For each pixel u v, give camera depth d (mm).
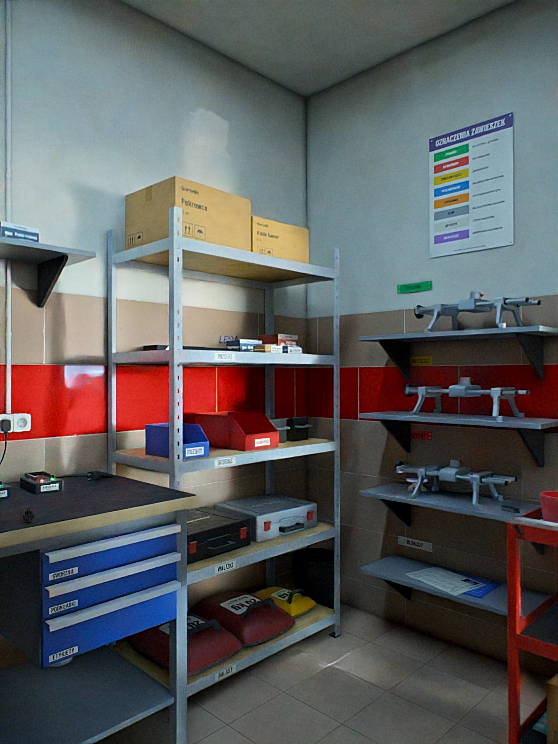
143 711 1836
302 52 2933
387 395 3002
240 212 2468
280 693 2307
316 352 3354
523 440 2306
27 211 2228
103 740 2013
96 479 2197
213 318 2893
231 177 2990
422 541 2852
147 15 2625
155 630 2401
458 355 2718
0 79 2157
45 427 2271
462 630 2702
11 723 1774
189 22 2681
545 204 2440
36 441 2245
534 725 1820
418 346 2872
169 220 2138
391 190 2991
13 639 1726
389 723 2107
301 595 2869
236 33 2768
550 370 2421
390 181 2996
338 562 2813
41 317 2261
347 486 3189
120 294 2518
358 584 3134
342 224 3222
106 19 2476
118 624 1747
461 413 2707
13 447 2182
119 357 2401
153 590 1808
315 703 2236
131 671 2084
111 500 1843
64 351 2329
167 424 2430
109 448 2456
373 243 3072
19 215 2206
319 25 2707
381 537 3028
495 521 2589
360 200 3134
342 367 3216
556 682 1711
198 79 2836
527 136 2494
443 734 2042
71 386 2350
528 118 2492
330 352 3278
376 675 2444
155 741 2006
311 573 3029
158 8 2579
